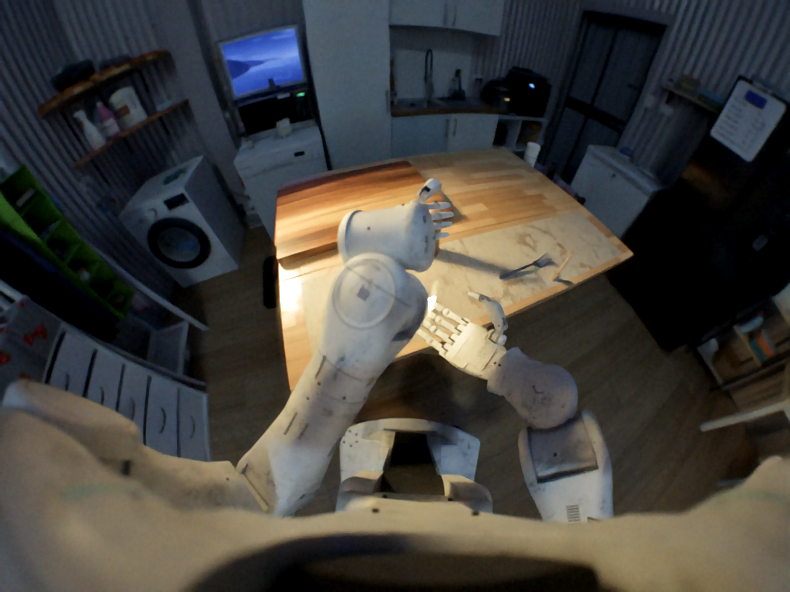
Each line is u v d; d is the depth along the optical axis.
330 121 1.411
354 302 0.215
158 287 1.463
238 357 1.323
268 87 1.252
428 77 1.734
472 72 1.801
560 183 0.971
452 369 1.331
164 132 1.217
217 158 1.464
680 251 1.055
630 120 1.430
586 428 0.196
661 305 1.266
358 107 1.402
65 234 0.471
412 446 0.626
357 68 1.188
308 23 0.873
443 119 1.674
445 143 1.860
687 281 1.043
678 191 0.961
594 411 1.128
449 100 1.811
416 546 0.083
